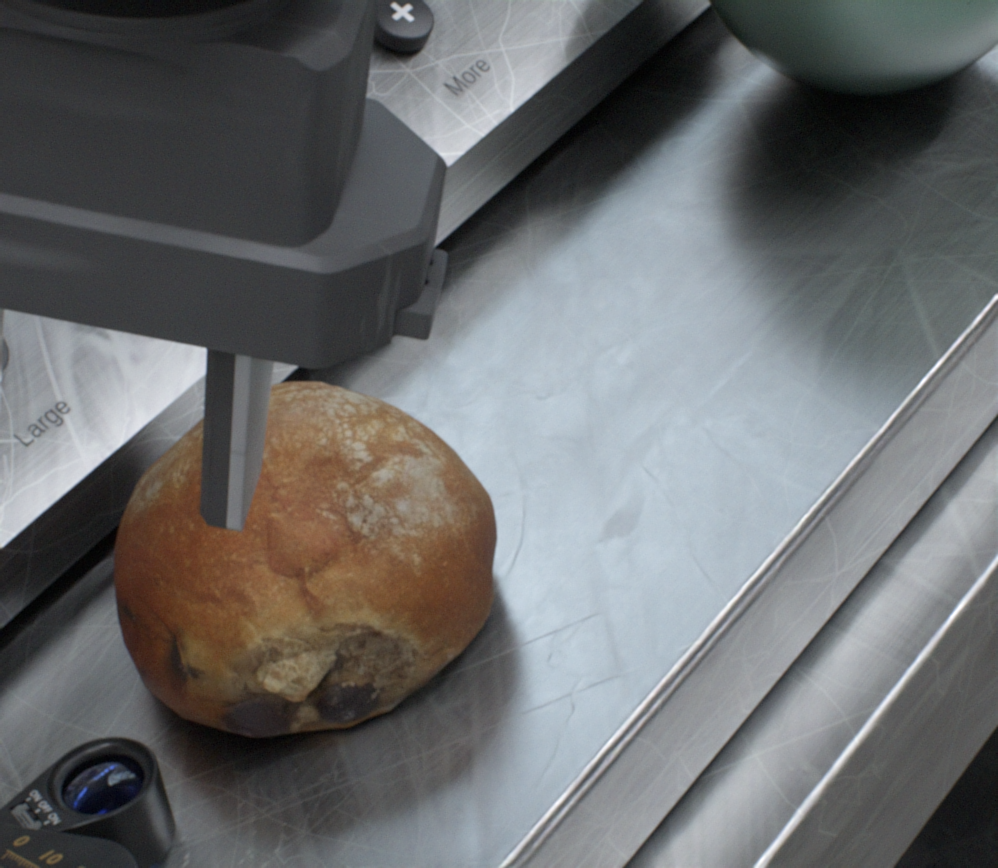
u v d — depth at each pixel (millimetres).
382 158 435
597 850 593
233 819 581
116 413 651
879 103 783
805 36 734
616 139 789
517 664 608
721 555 628
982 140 758
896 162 756
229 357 441
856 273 714
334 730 600
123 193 408
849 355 685
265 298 416
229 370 443
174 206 408
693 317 709
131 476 653
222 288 415
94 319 424
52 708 620
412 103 738
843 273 715
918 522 700
